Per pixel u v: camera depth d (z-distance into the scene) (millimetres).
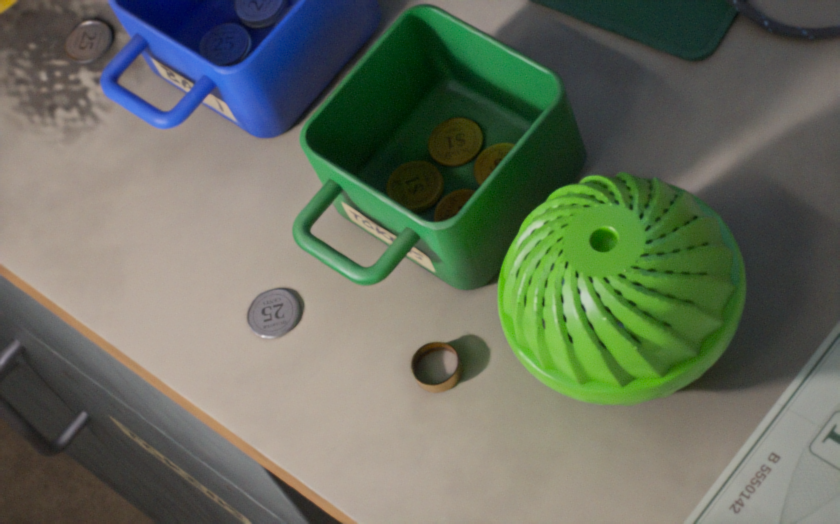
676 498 826
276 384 893
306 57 931
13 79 1007
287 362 897
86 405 1297
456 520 844
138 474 1473
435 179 914
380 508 855
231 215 940
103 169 969
